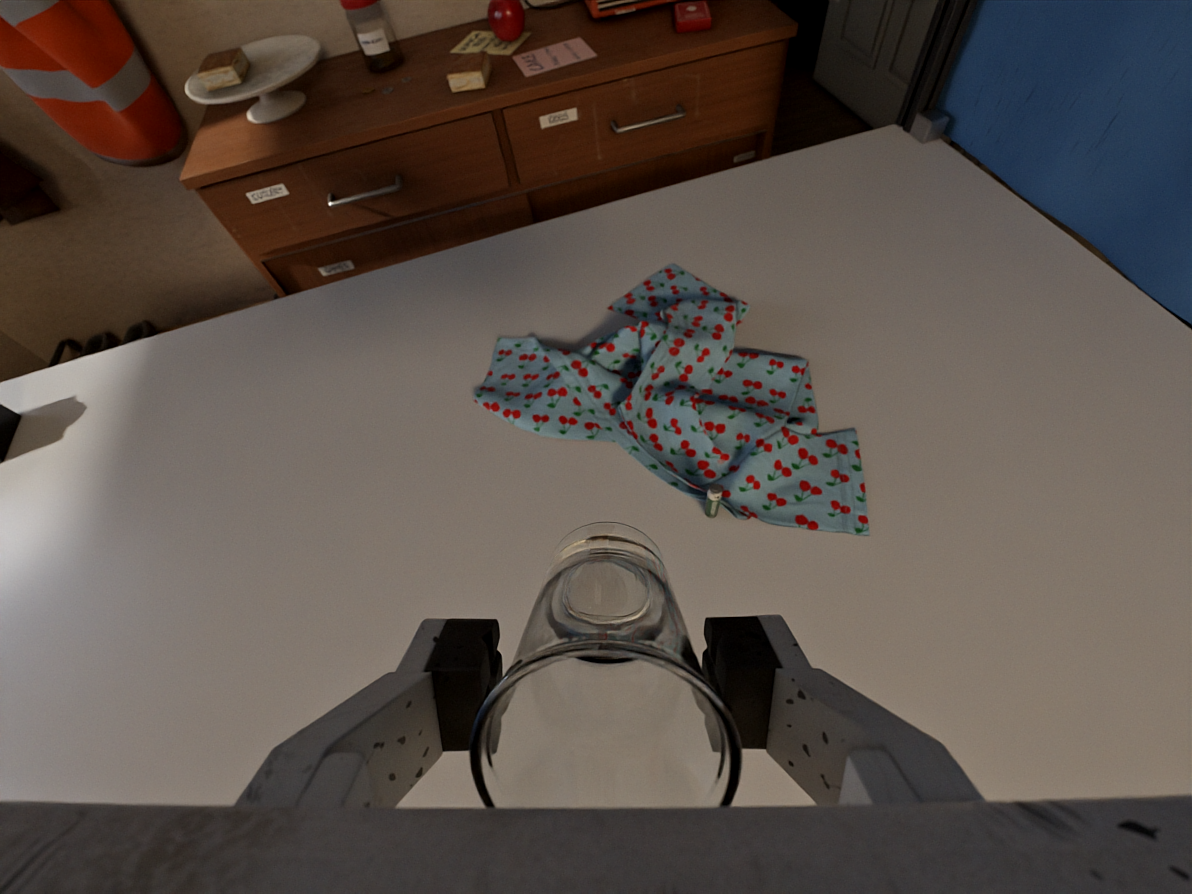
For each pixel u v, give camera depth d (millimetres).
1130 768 307
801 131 2277
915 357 486
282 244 1088
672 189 670
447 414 517
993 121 597
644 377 472
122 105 1029
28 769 383
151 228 1379
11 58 966
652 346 482
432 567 432
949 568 382
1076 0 480
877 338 503
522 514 448
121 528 491
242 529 474
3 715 407
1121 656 339
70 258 1387
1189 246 450
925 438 441
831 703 77
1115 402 437
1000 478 414
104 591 457
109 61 972
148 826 53
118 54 979
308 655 405
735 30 989
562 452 477
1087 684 333
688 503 435
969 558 384
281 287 1185
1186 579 358
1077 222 543
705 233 616
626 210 658
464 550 437
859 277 549
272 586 440
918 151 653
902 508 411
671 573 406
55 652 431
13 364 1507
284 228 1062
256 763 368
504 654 388
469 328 578
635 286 582
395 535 452
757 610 383
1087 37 479
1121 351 463
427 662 89
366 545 450
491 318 582
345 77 1092
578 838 51
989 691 338
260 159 947
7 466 553
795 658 88
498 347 553
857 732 73
